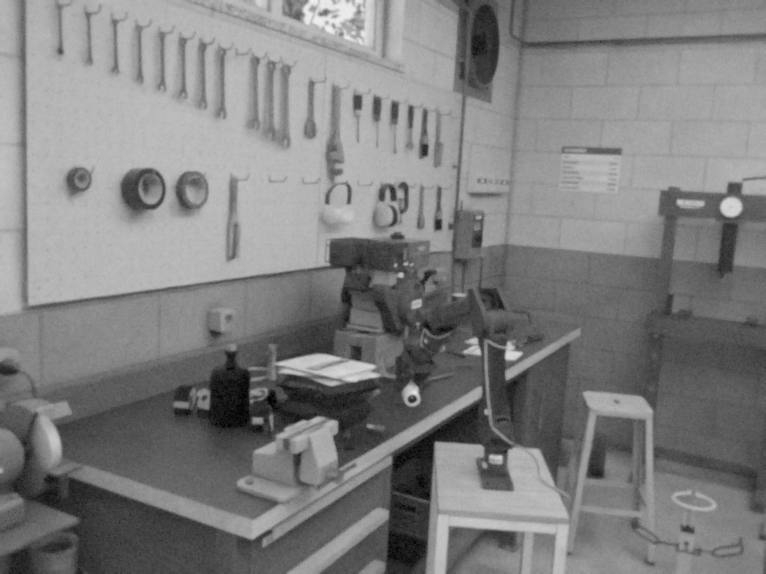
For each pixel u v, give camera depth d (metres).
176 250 2.214
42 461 1.510
